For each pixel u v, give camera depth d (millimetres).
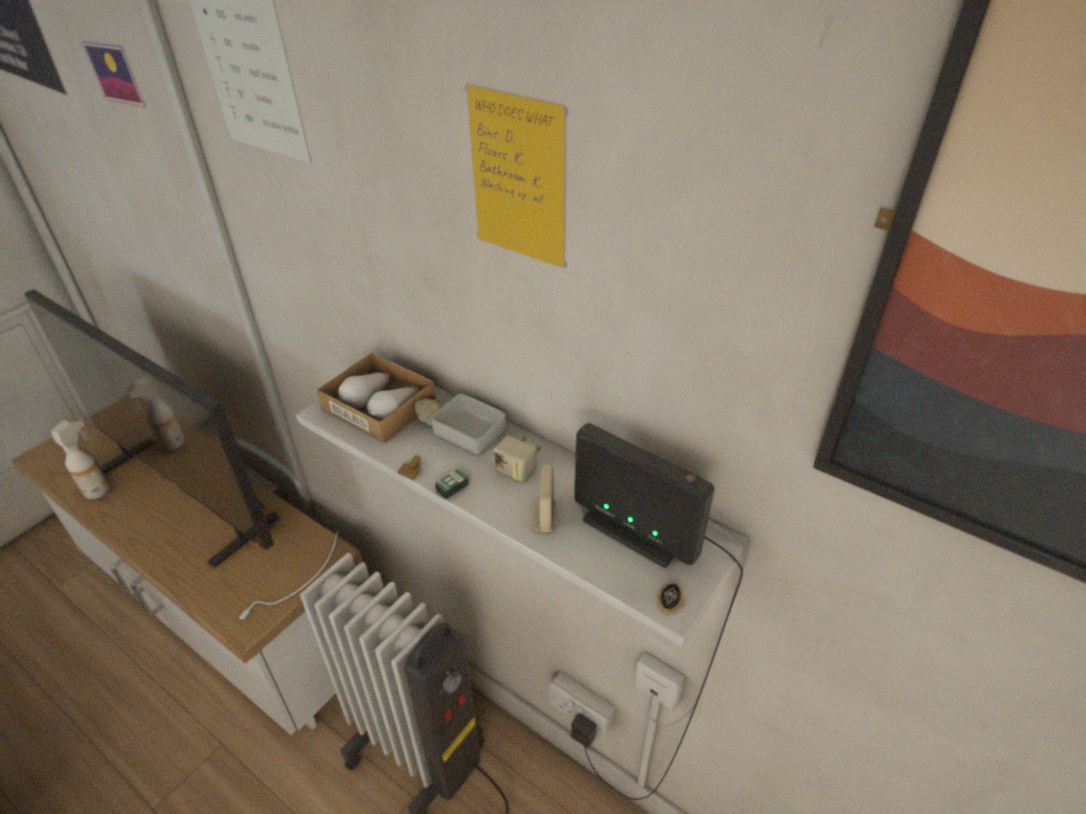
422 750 1582
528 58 842
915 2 597
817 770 1252
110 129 1531
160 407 1582
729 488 1018
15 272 2082
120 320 2111
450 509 1107
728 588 1135
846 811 1266
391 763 1817
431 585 1803
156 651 2057
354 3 953
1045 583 808
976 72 591
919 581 909
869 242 723
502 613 1652
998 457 753
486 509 1091
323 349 1492
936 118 618
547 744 1850
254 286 1524
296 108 1134
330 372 1527
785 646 1128
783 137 718
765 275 810
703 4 696
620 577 996
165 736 1873
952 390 744
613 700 1558
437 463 1165
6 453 2239
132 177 1588
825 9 638
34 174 1909
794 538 996
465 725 1557
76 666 2024
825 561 984
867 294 752
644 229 872
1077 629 814
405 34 930
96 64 1421
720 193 790
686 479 924
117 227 1776
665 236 860
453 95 936
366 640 1389
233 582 1686
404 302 1239
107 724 1898
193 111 1310
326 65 1045
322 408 1259
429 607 1886
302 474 1912
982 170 625
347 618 1459
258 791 1769
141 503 1873
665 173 816
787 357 849
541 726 1829
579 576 998
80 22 1376
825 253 756
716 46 710
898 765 1119
